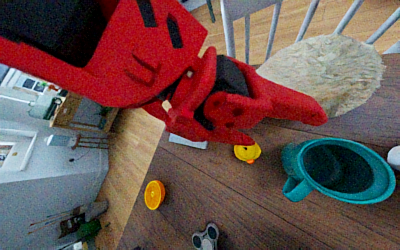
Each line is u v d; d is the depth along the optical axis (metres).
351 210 0.141
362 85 0.094
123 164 1.685
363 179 0.118
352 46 0.092
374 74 0.090
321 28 0.837
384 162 0.100
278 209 0.175
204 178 0.251
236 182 0.216
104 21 0.052
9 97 1.393
